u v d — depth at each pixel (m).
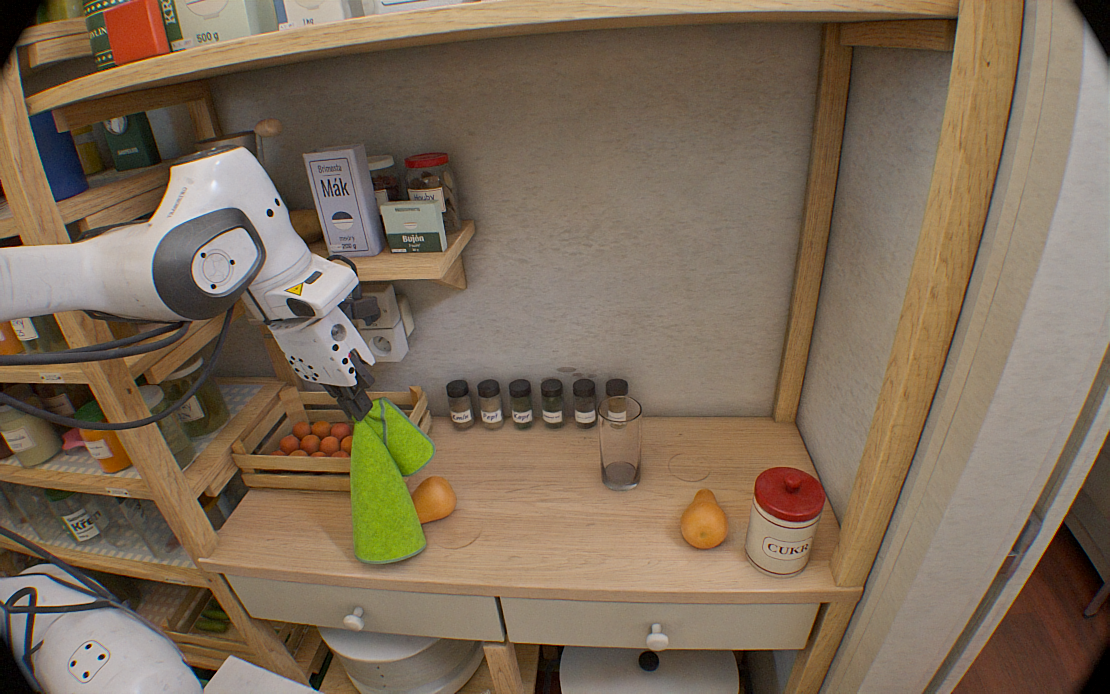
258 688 0.699
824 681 0.830
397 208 0.738
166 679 0.354
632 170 0.836
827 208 0.815
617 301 0.951
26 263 0.397
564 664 1.093
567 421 1.073
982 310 0.455
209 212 0.460
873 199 0.678
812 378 0.930
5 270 0.376
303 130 0.849
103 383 0.649
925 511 0.552
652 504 0.867
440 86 0.799
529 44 0.759
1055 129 0.346
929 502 0.544
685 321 0.958
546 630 0.808
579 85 0.782
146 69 0.488
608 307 0.959
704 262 0.900
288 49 0.473
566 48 0.758
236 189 0.483
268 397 1.041
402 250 0.769
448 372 1.064
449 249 0.773
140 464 0.720
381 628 0.854
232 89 0.823
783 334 0.953
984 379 0.454
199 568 0.835
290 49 0.473
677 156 0.819
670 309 0.949
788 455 0.941
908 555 0.584
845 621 0.743
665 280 0.923
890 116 0.616
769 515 0.687
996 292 0.434
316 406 1.142
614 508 0.866
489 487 0.927
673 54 0.748
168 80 0.566
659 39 0.740
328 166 0.707
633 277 0.926
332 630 0.987
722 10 0.428
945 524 0.520
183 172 0.459
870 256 0.695
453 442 1.041
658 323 0.965
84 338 0.614
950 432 0.508
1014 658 1.328
